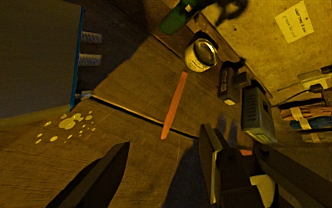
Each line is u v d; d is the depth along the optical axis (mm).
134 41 192
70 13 110
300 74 446
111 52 159
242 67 428
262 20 321
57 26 100
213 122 256
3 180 77
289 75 460
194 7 206
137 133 145
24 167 84
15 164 82
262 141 351
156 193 135
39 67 84
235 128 311
